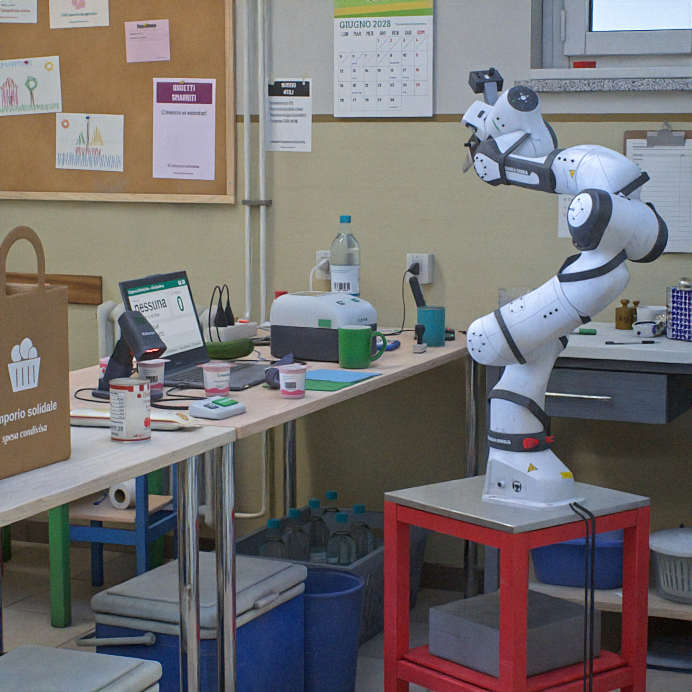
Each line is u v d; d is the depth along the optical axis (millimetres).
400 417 4888
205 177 5036
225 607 3355
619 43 4578
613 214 3248
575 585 4319
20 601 4776
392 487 4925
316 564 4202
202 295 5102
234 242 5038
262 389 3691
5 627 4528
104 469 2837
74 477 2773
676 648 4276
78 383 3780
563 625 3484
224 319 4478
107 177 5173
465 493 3551
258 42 4929
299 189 4932
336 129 4862
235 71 4966
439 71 4716
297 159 4923
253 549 4503
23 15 5224
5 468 2759
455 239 4756
